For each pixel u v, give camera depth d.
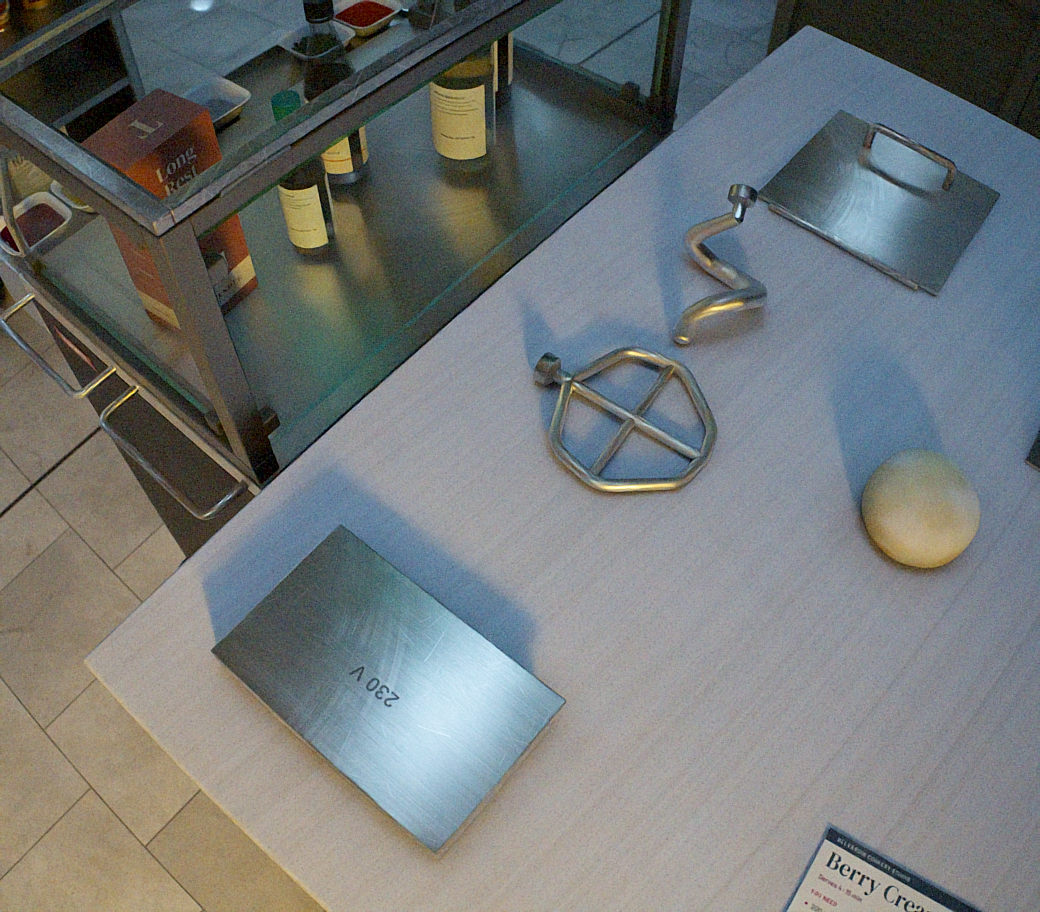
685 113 2.470
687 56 2.639
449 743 0.574
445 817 0.548
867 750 0.598
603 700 0.619
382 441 0.735
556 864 0.557
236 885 1.363
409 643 0.612
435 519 0.696
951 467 0.663
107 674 0.620
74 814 1.410
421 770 0.564
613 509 0.703
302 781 0.584
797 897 0.541
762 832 0.568
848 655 0.637
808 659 0.636
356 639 0.613
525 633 0.646
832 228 0.876
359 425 0.743
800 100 1.008
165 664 0.626
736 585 0.668
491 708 0.588
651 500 0.708
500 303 0.819
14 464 1.800
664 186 0.912
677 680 0.628
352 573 0.640
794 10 2.246
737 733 0.606
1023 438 0.746
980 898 0.537
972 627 0.648
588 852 0.562
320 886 0.546
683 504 0.706
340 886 0.546
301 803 0.575
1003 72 1.970
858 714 0.612
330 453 0.728
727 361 0.786
